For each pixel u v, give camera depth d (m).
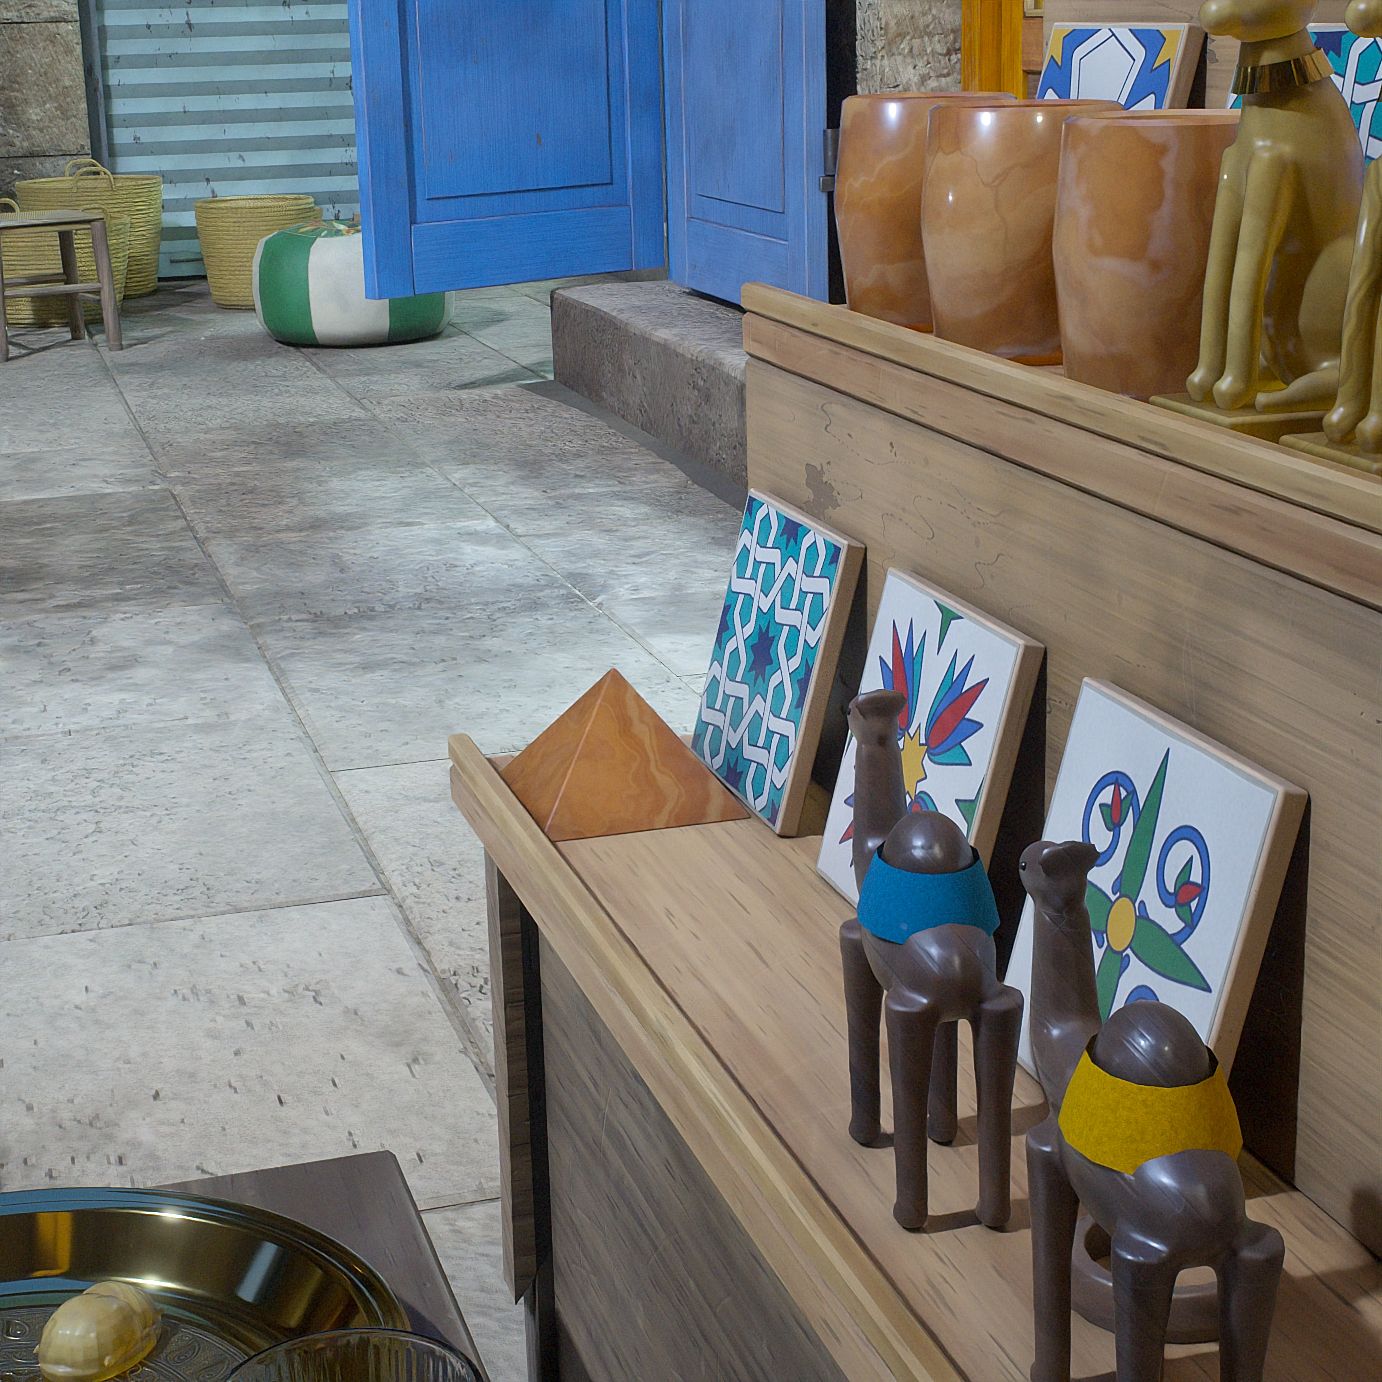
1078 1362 0.597
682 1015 0.779
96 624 3.056
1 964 1.967
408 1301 0.948
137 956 1.977
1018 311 0.882
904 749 0.869
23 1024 1.850
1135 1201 0.516
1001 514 0.824
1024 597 0.812
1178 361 0.781
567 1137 1.069
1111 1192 0.523
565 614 3.045
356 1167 1.058
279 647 2.922
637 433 4.276
